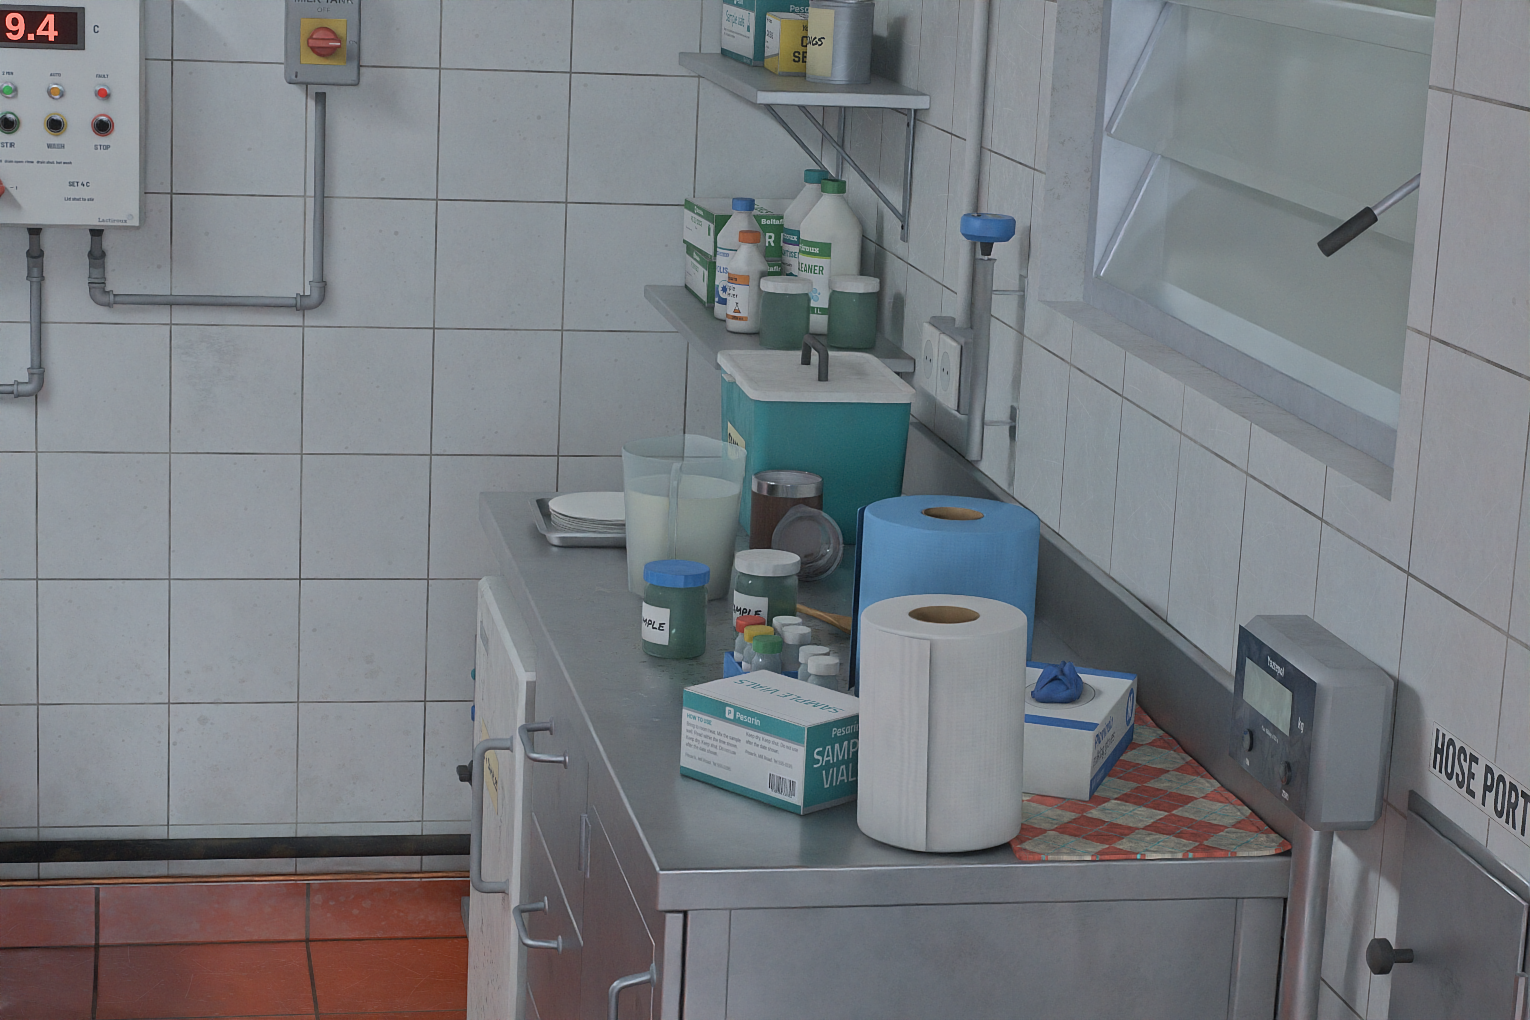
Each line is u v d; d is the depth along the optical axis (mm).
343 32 4625
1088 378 3488
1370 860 2679
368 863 4993
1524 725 2380
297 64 4624
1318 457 2816
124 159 4546
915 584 3127
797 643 3172
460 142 4766
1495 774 2428
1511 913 2379
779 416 3875
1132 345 3393
